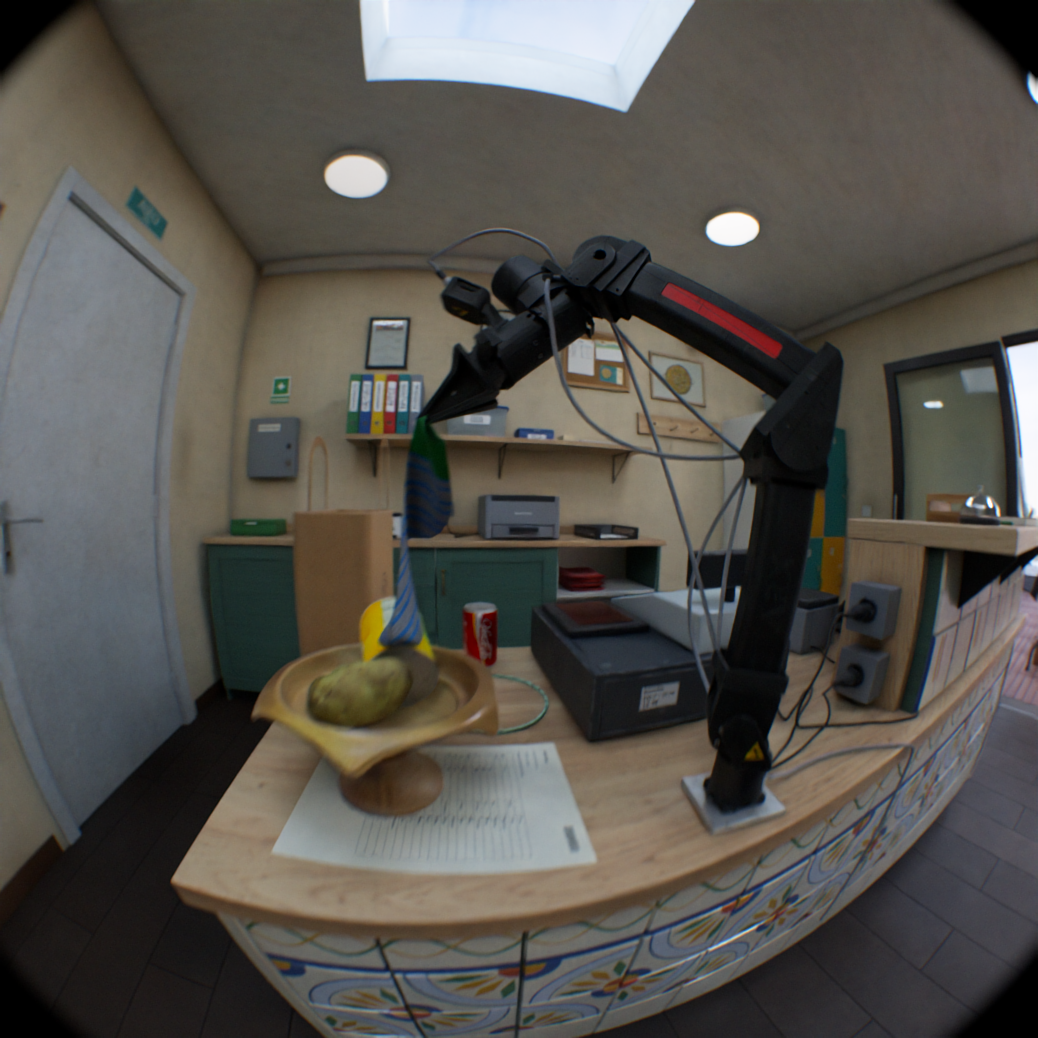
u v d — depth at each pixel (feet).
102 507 3.091
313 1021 0.659
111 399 3.070
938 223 2.809
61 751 1.797
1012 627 1.662
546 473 7.699
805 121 2.428
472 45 2.753
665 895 0.769
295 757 1.269
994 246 2.280
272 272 6.310
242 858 0.697
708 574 1.773
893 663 1.365
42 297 1.550
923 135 1.489
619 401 7.930
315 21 1.482
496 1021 0.844
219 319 5.293
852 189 3.237
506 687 2.112
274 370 6.589
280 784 1.086
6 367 1.318
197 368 4.925
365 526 1.700
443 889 0.758
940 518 1.521
